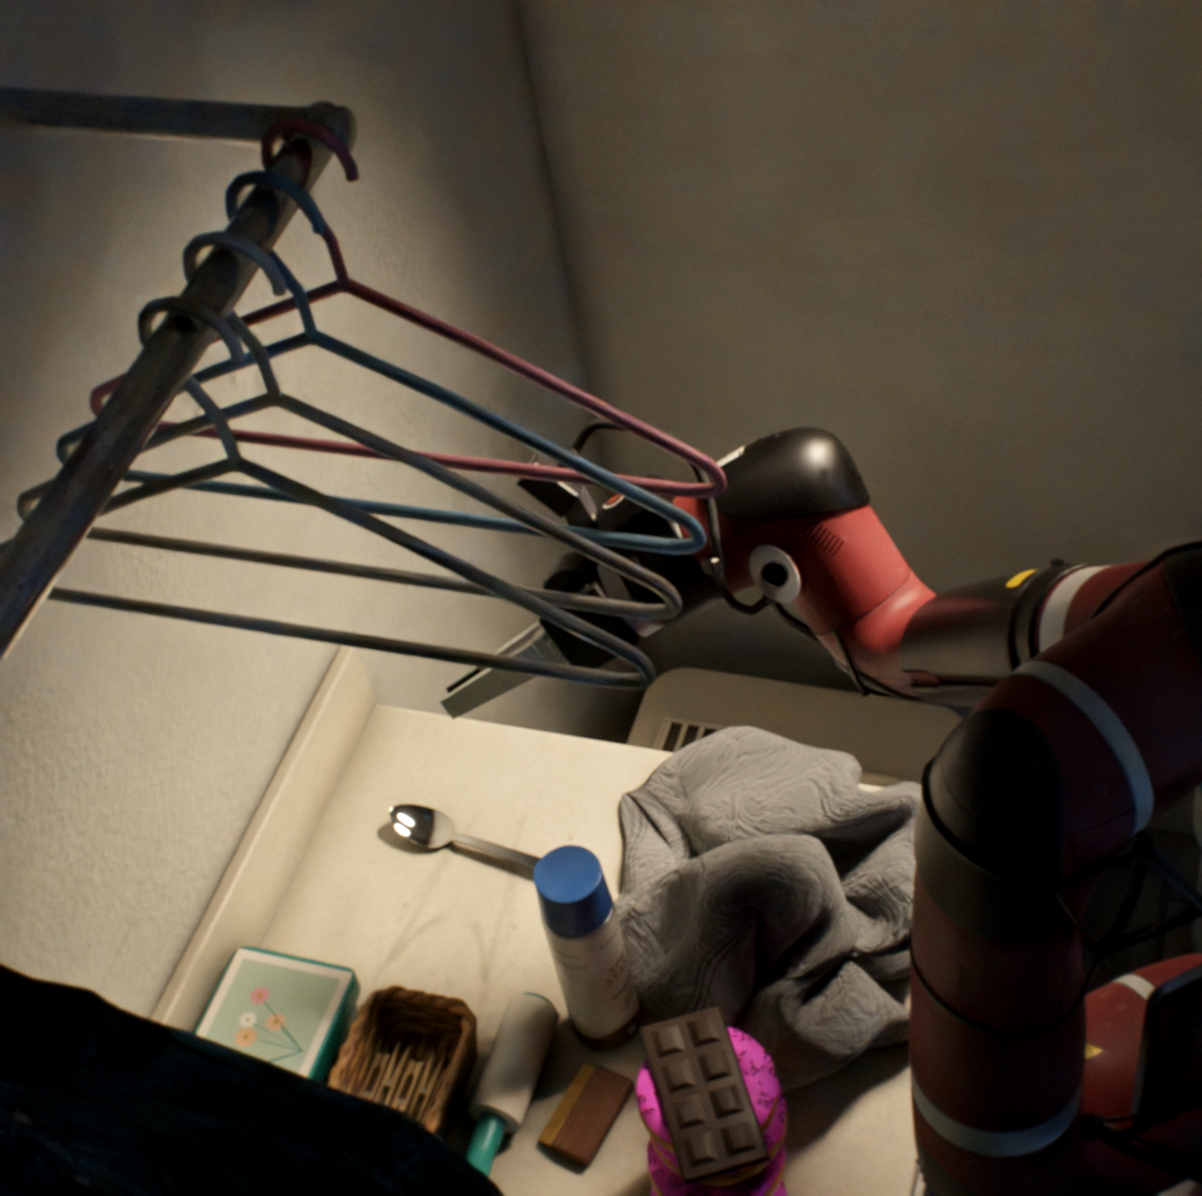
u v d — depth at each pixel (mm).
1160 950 2570
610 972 1478
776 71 1960
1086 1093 1202
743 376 2293
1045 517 2317
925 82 1917
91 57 1287
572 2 1972
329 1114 770
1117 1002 1259
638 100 2039
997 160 1960
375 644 1043
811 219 2087
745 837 1576
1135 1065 1221
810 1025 1480
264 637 1640
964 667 1211
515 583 2224
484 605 2137
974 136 1946
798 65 1947
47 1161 952
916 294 2121
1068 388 2156
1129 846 2692
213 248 926
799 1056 1448
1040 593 1135
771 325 2219
